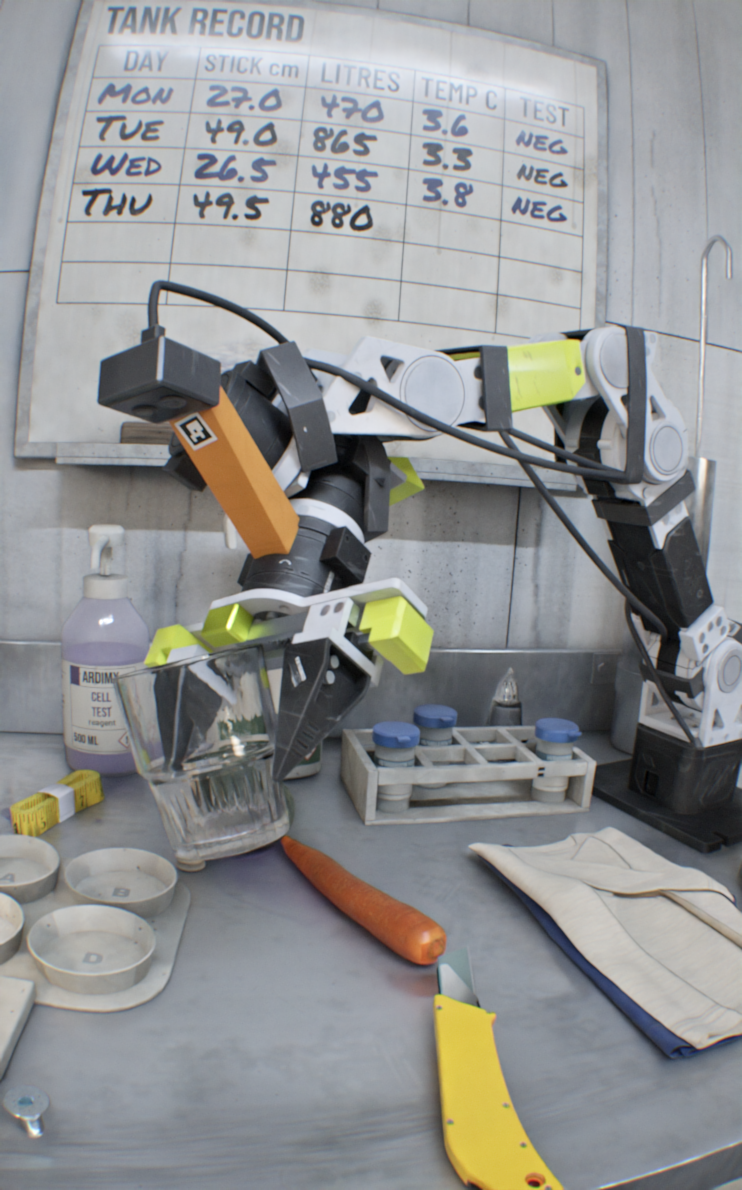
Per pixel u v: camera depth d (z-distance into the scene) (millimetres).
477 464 761
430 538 830
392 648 381
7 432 714
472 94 739
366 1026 382
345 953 450
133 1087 314
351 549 436
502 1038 375
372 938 468
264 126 701
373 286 757
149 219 695
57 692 756
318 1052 358
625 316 838
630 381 524
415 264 762
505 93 746
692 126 814
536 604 872
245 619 427
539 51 744
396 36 709
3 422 711
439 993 386
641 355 525
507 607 863
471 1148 281
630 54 782
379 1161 285
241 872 537
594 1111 317
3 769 660
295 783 704
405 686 837
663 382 863
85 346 705
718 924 449
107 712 662
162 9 648
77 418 715
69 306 693
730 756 659
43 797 576
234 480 405
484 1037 349
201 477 431
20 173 666
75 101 651
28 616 750
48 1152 261
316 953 448
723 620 624
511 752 699
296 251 734
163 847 561
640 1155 284
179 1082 323
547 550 864
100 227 685
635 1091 329
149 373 341
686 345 862
